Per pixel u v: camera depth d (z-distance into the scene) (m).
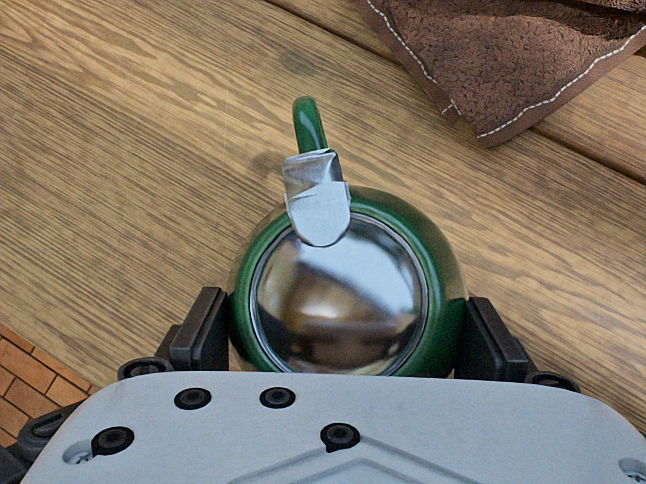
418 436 0.087
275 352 0.155
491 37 0.221
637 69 0.233
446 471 0.080
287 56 0.251
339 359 0.149
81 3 0.266
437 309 0.153
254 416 0.090
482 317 0.156
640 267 0.220
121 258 0.243
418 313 0.153
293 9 0.256
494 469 0.081
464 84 0.221
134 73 0.257
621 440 0.090
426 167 0.235
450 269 0.163
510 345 0.141
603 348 0.216
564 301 0.221
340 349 0.149
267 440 0.084
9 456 0.111
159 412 0.091
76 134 0.255
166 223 0.243
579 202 0.226
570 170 0.229
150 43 0.259
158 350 0.147
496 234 0.228
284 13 0.254
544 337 0.219
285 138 0.244
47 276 0.245
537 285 0.223
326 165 0.162
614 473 0.082
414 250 0.156
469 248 0.228
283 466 0.081
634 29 0.222
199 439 0.085
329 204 0.159
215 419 0.089
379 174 0.237
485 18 0.222
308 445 0.084
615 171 0.228
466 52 0.222
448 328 0.157
